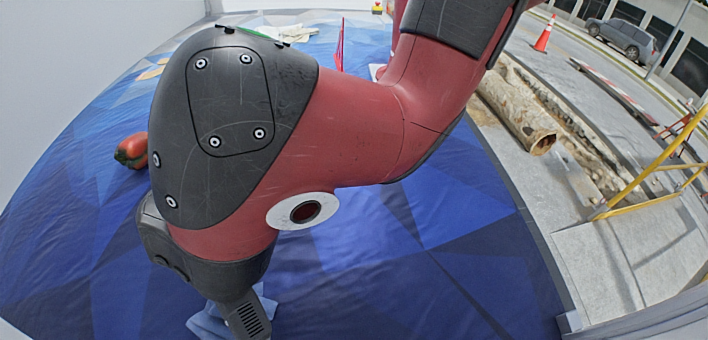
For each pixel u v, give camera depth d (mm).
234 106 79
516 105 1880
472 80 149
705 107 530
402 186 431
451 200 414
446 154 500
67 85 480
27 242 245
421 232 367
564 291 297
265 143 89
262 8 1409
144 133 404
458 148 518
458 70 144
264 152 90
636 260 1041
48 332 167
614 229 1222
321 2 1425
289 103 91
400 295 297
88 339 188
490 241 359
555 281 310
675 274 913
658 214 1313
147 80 684
